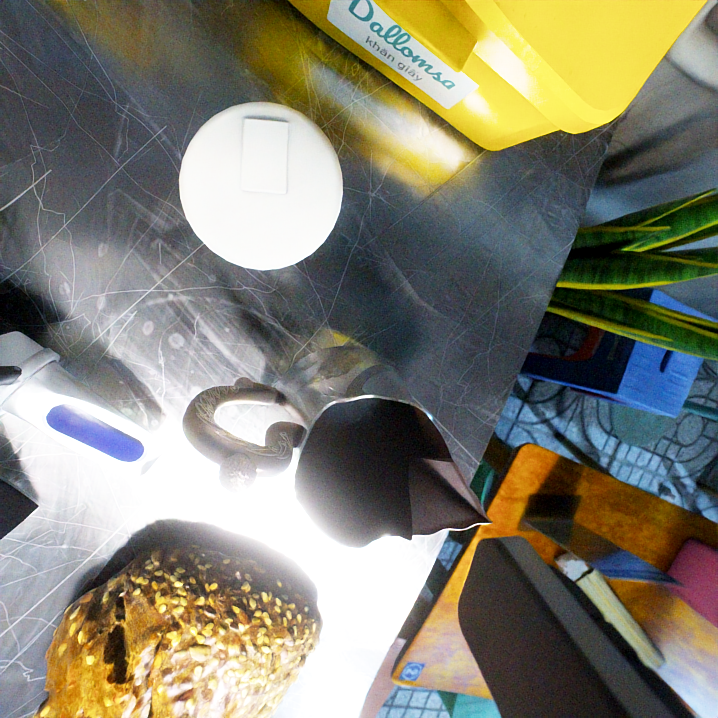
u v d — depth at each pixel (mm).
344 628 220
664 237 473
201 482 181
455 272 193
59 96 138
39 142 139
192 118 149
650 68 121
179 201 155
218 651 159
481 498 911
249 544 193
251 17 147
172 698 152
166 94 145
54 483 163
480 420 214
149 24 140
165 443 173
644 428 1247
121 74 140
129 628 156
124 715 152
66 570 172
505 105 139
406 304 189
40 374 130
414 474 161
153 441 156
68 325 153
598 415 1224
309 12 144
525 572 58
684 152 532
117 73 140
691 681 727
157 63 142
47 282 147
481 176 186
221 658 158
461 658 591
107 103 141
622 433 1239
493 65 119
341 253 176
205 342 169
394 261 183
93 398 141
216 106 151
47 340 151
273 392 152
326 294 178
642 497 627
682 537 674
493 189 189
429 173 179
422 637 558
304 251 101
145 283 158
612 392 803
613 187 667
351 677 230
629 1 114
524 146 189
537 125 140
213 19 144
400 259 184
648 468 1352
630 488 613
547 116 128
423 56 136
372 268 181
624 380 791
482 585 66
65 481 164
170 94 145
